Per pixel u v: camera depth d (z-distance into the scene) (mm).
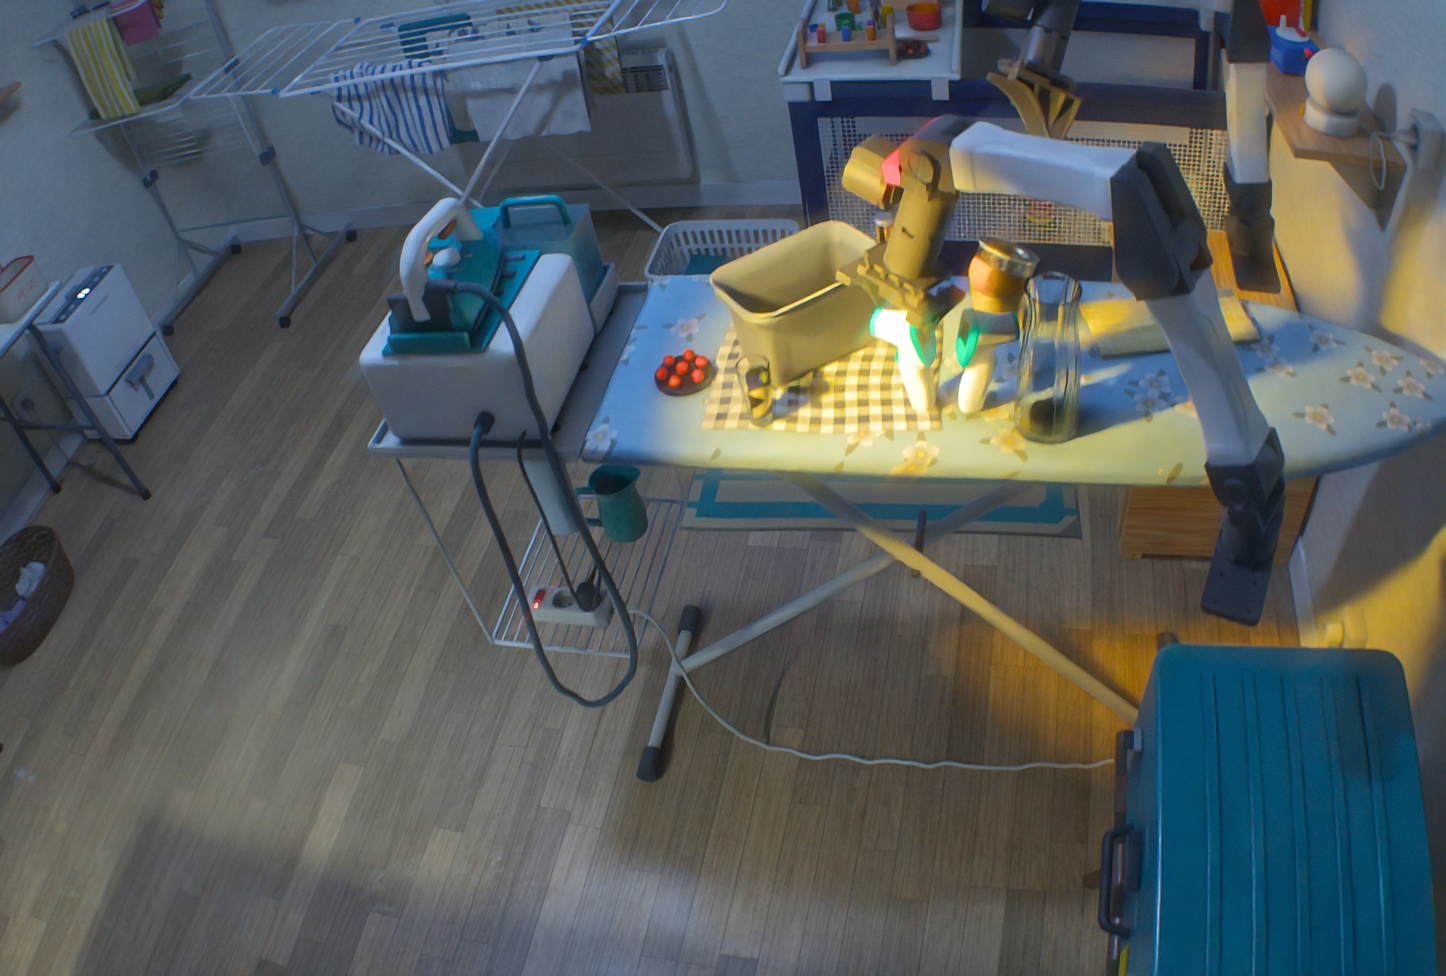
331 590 2513
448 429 1416
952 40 2417
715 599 2311
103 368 2932
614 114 3178
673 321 1515
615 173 3350
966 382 1253
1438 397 1174
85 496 2983
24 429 2803
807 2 2677
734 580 2339
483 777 2079
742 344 1386
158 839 2057
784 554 2368
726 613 2280
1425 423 1148
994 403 1294
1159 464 1181
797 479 1520
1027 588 2192
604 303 1565
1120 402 1261
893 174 1043
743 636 2001
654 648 2245
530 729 2146
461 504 2650
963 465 1240
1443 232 1237
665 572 2387
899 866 1812
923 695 2056
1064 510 2316
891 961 1687
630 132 3218
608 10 2521
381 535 2619
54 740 2296
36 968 1831
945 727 1997
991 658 2088
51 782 2202
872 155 1065
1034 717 1975
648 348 1480
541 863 1925
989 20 2725
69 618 2602
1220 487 999
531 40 2497
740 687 2142
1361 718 1104
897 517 2384
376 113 2672
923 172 1006
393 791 2082
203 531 2754
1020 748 1934
